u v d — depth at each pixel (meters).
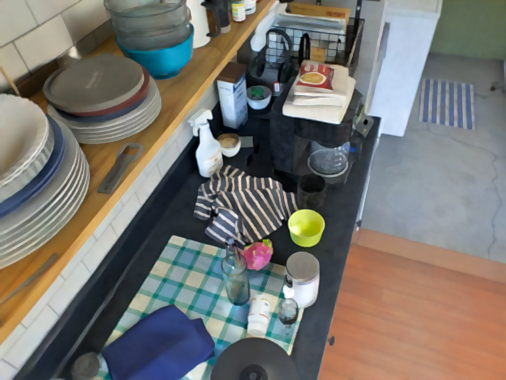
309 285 0.998
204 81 0.775
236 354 0.968
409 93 2.643
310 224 1.261
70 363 1.001
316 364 0.976
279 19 1.323
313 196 1.247
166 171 1.322
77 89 0.628
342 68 1.216
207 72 0.797
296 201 1.332
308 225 1.259
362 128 1.538
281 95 1.251
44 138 0.502
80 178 0.545
